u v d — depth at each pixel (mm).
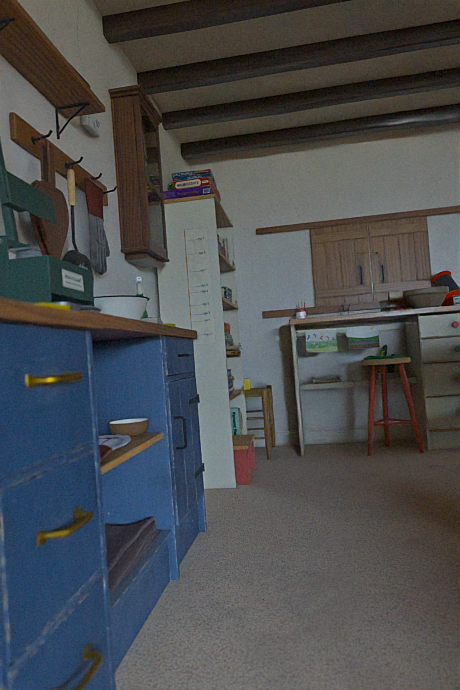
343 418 3674
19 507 682
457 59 2807
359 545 1742
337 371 3684
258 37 2480
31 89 1577
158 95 2948
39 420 748
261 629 1256
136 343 1598
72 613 800
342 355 3680
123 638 1182
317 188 3720
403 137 3629
